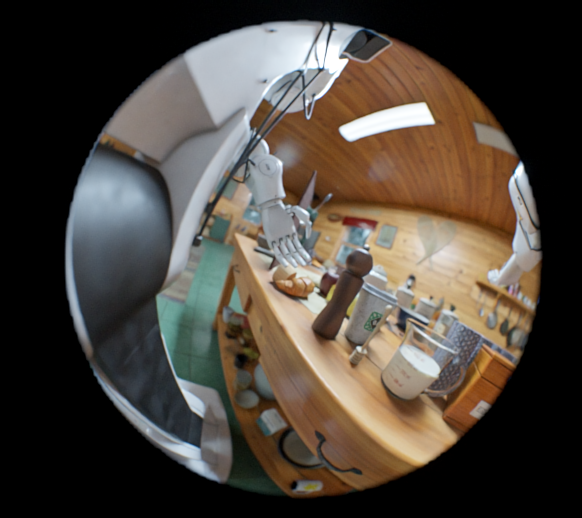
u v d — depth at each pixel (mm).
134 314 60
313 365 167
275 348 232
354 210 3677
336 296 258
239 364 656
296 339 214
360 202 3572
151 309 88
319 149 2173
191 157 88
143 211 56
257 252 786
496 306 665
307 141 2052
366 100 818
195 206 110
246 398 502
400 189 2127
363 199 3356
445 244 1690
